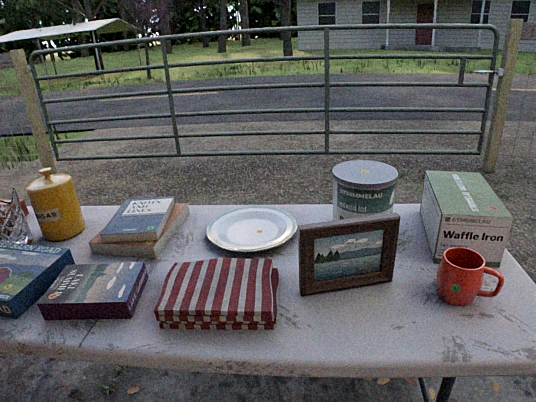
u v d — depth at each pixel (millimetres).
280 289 757
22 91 3282
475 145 3875
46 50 3104
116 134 5138
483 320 634
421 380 887
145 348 622
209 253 894
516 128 4470
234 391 1334
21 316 701
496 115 2914
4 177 3752
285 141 4277
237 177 3324
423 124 4760
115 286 715
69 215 970
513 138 4075
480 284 646
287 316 684
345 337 626
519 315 636
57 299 681
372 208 847
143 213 977
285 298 731
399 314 668
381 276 748
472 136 4192
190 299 665
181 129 5116
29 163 4159
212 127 5101
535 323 614
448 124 4729
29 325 677
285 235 915
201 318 643
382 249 724
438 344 594
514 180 2970
